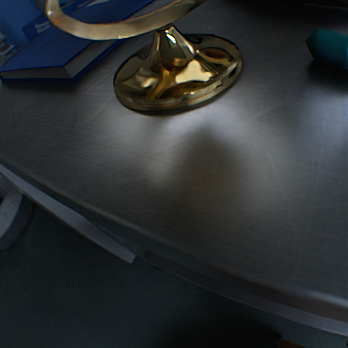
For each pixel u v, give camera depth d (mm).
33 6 585
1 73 263
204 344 752
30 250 1197
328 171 81
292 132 95
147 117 125
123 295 941
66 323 913
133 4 219
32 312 974
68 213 606
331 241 67
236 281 83
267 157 92
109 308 919
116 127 127
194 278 727
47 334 893
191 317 826
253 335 724
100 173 111
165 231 86
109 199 101
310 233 71
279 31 148
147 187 99
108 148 119
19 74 231
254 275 70
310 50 113
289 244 71
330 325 516
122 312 898
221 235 80
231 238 78
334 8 159
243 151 97
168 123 118
